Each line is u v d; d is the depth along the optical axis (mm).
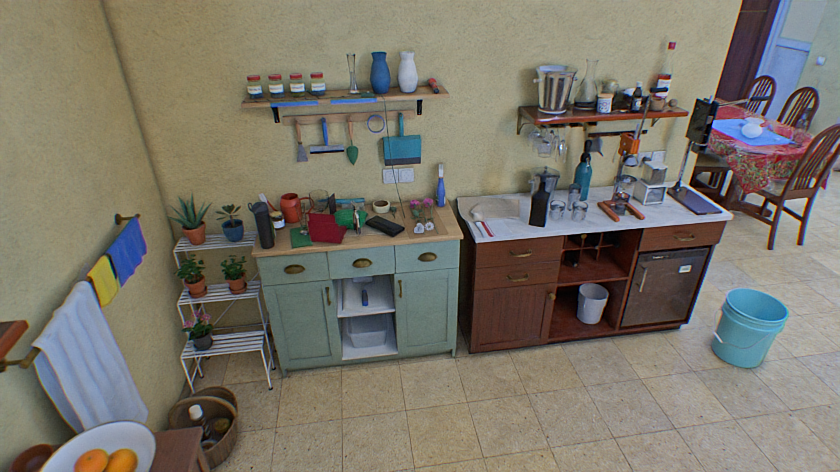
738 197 4304
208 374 2743
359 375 2729
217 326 2960
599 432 2390
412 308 2600
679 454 2279
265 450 2318
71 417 1593
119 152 2079
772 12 5953
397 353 2763
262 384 2676
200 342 2451
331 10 2187
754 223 4219
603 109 2428
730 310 2687
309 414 2499
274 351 2900
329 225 2261
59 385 1457
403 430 2410
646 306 2841
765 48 6171
